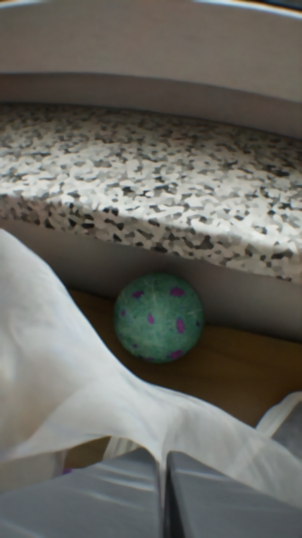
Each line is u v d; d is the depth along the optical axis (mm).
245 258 208
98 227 223
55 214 224
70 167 242
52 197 220
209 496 59
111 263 300
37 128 283
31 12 229
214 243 206
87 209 215
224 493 61
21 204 226
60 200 219
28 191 225
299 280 208
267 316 295
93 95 300
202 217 210
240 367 269
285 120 270
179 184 230
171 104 289
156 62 244
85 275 322
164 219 208
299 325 292
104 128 280
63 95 306
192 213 212
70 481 58
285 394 253
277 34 204
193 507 53
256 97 263
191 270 280
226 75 238
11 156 254
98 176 235
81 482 58
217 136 274
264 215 213
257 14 197
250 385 259
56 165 244
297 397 244
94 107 310
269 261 204
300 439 222
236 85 242
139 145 262
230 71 235
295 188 233
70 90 301
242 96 266
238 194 225
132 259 290
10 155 255
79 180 232
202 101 279
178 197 221
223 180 235
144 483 63
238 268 215
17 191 225
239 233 202
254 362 272
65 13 227
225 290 286
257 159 254
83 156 251
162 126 283
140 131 276
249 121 281
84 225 225
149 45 235
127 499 54
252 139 274
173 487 66
